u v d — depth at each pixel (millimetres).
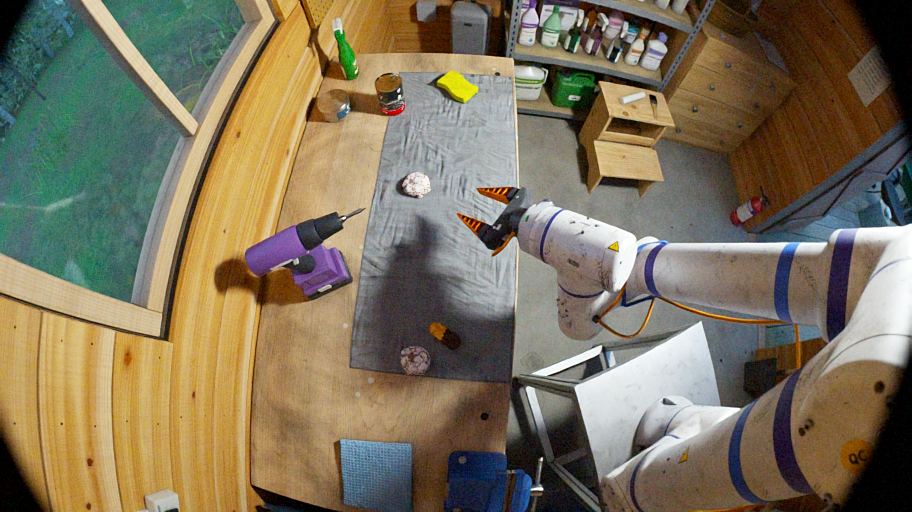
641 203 1819
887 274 88
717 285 373
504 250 835
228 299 666
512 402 1518
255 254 567
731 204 1808
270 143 796
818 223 1740
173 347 474
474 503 582
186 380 498
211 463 522
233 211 671
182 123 504
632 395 751
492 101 979
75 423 213
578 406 762
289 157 912
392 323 787
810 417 103
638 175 1610
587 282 535
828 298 175
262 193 791
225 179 628
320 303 806
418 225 860
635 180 1867
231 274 677
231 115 629
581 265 517
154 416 390
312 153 941
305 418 717
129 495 266
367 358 762
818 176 1013
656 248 548
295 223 874
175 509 332
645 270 553
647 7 1100
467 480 605
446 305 798
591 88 1724
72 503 148
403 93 920
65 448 179
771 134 1397
